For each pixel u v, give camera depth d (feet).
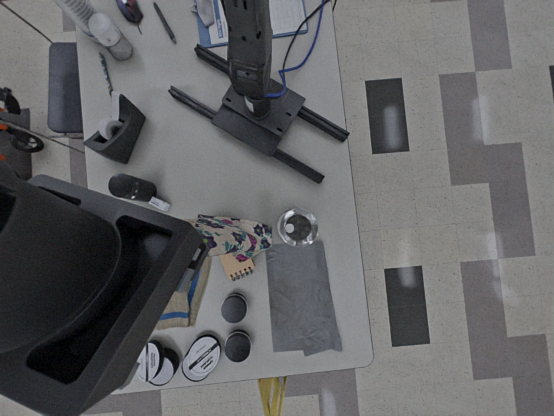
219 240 0.788
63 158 3.797
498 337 3.702
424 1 3.910
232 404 3.655
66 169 3.790
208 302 1.315
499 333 3.705
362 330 1.311
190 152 1.347
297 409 3.654
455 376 3.678
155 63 1.367
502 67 3.870
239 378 1.299
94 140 1.167
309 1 1.383
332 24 1.378
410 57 3.873
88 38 1.372
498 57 3.876
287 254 1.319
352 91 3.849
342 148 1.350
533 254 3.753
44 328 0.165
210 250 0.696
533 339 3.702
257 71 0.780
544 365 3.687
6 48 3.865
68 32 3.877
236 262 1.250
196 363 1.186
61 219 0.165
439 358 3.688
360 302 1.317
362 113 3.835
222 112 1.268
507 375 3.680
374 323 3.707
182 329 1.309
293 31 1.362
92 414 3.644
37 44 3.868
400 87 3.853
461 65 3.870
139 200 1.237
